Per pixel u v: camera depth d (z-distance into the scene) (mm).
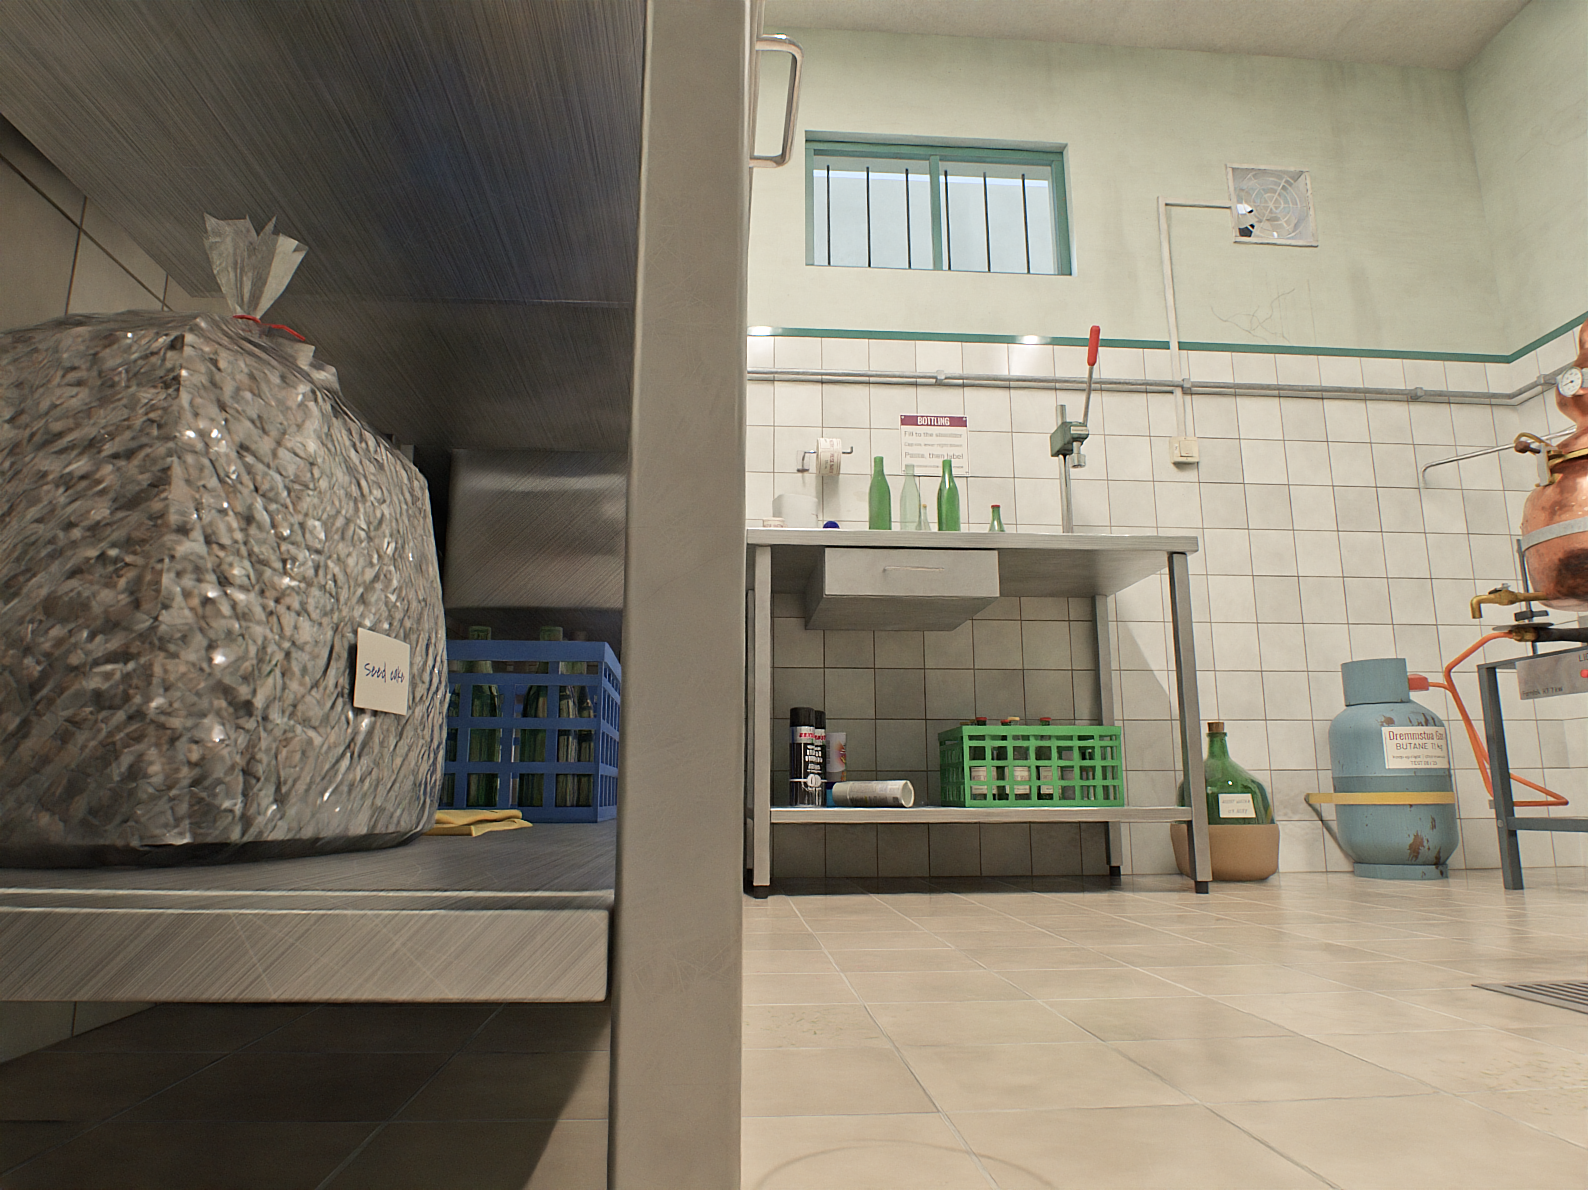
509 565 1771
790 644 2987
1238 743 3021
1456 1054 876
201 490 432
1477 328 3367
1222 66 3502
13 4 592
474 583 1761
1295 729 3042
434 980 284
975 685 3001
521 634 2041
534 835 765
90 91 670
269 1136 673
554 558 1779
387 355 1373
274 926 284
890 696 2977
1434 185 3468
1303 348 3294
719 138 344
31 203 859
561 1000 286
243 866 419
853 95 3374
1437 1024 992
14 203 837
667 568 313
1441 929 1684
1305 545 3161
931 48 3432
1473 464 3259
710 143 343
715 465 321
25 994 276
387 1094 773
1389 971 1295
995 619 3045
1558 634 2219
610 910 298
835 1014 1070
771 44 715
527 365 1408
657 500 317
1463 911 1934
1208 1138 672
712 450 322
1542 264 3209
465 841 661
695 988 289
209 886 328
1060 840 2928
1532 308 3252
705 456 321
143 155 740
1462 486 3240
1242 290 3331
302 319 1266
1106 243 3330
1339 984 1212
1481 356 3337
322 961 283
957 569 2439
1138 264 3322
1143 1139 672
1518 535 3220
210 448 443
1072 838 2931
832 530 2427
